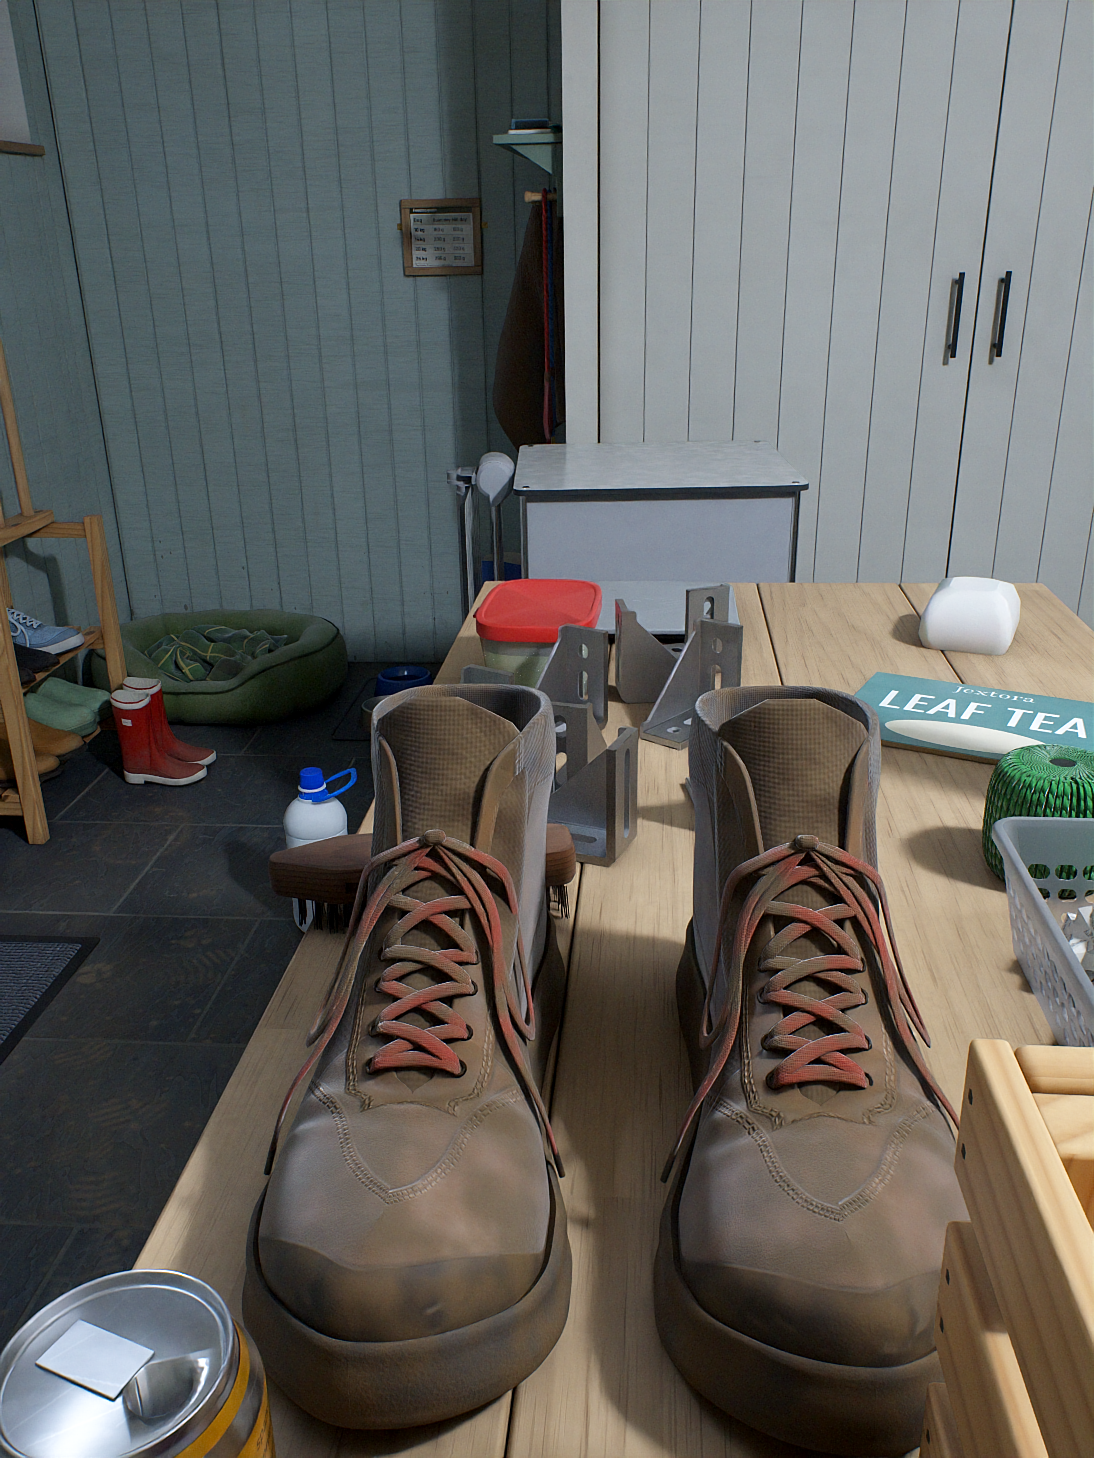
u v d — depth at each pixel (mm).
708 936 544
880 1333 374
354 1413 387
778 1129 439
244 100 3331
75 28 3309
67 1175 1797
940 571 2876
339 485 3700
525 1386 422
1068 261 2609
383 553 3767
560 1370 427
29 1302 1589
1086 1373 231
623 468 2051
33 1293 1601
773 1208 408
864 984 475
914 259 2633
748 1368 385
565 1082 569
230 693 3358
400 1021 476
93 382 3640
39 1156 1835
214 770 3139
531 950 565
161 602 3896
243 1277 468
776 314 2697
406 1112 446
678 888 734
